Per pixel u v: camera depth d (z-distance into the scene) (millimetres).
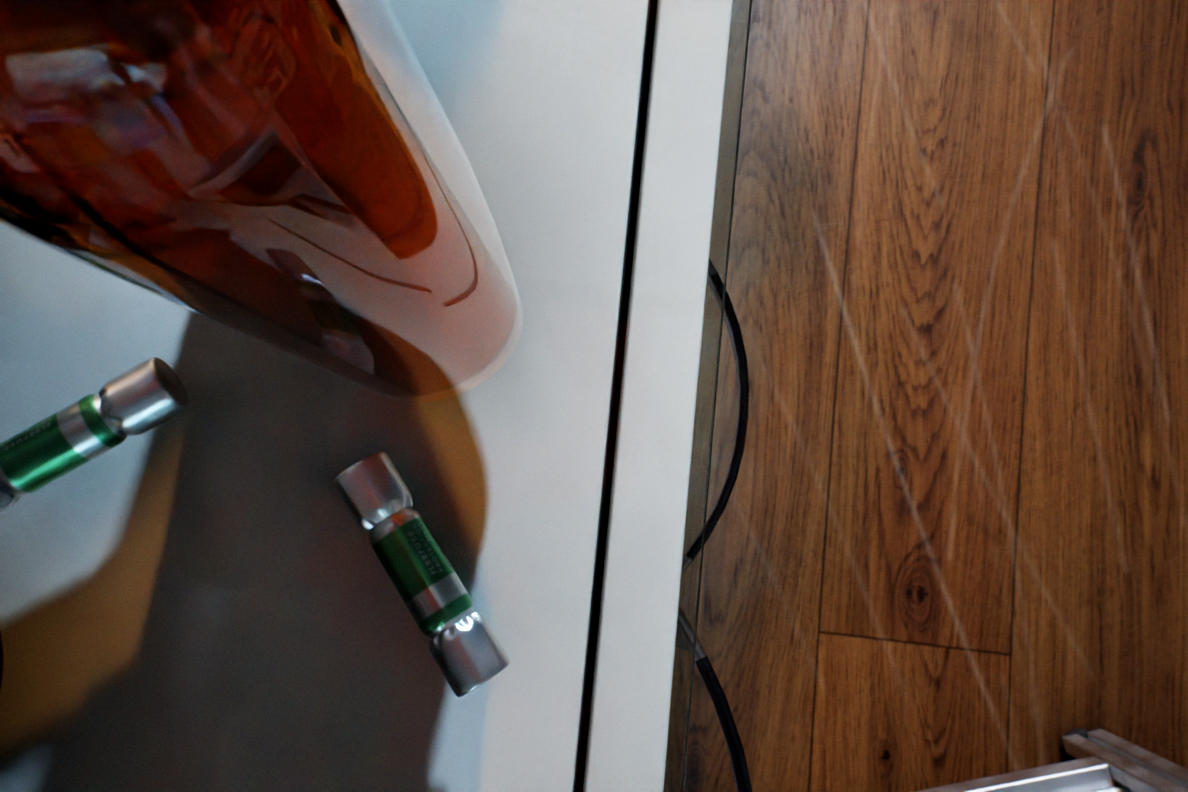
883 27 1283
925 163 1264
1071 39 1271
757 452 1240
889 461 1232
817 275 1257
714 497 1237
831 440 1237
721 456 1241
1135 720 1193
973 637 1209
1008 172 1259
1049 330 1239
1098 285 1241
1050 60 1269
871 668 1210
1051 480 1222
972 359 1239
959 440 1231
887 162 1267
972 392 1236
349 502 247
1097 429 1225
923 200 1260
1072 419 1228
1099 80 1264
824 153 1271
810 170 1270
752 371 1249
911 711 1204
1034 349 1237
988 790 1060
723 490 513
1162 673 1197
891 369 1242
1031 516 1219
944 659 1208
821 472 1234
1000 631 1208
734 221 1268
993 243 1251
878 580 1219
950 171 1262
